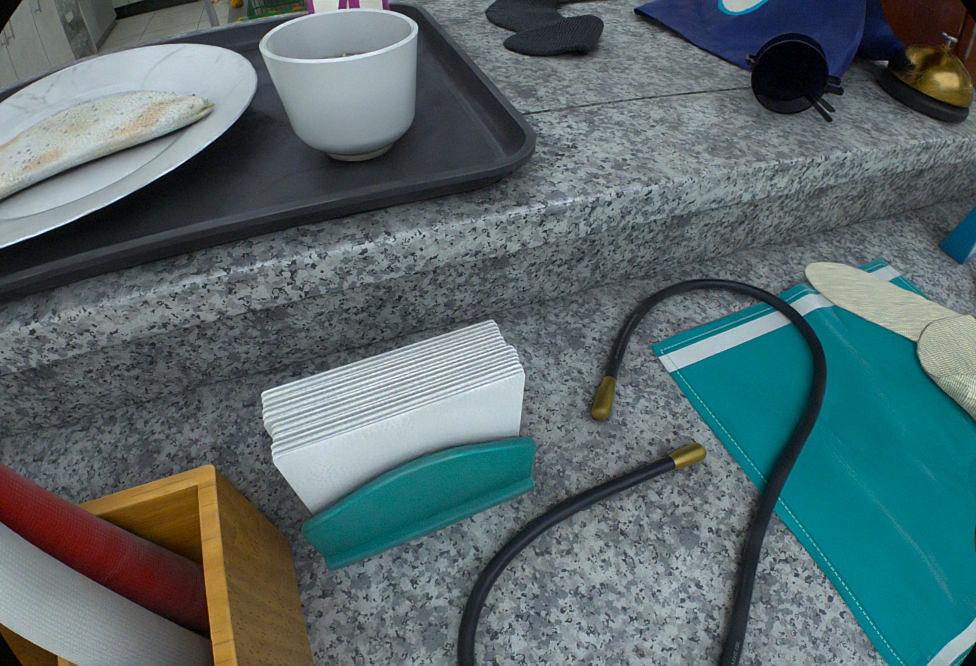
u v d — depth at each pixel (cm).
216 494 19.3
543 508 29.7
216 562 17.5
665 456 32.0
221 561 17.6
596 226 27.5
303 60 21.1
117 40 332.5
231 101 28.6
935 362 36.5
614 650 24.7
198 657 19.2
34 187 25.0
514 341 38.0
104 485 29.7
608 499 30.1
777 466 30.6
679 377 35.9
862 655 23.8
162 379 32.8
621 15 45.9
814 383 34.9
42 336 20.3
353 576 27.0
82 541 16.2
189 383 34.0
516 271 36.9
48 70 40.1
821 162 29.9
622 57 38.5
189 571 21.3
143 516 19.7
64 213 21.8
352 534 25.7
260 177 26.3
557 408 34.2
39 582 12.7
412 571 27.2
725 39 42.2
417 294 35.2
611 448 32.3
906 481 30.3
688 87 35.2
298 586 26.5
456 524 29.0
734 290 41.5
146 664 16.4
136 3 367.6
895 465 31.0
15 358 20.5
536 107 32.3
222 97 29.5
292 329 33.6
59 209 22.6
